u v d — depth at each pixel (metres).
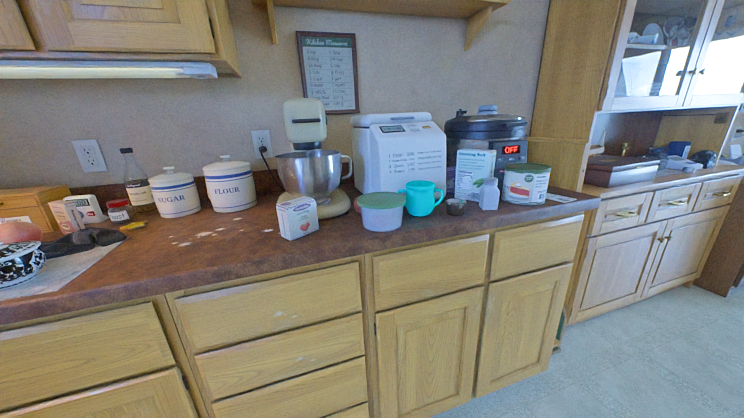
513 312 0.926
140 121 0.936
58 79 0.840
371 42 1.089
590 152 0.970
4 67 0.629
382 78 1.146
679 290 1.747
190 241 0.680
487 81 1.305
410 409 0.924
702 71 1.218
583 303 1.386
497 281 0.862
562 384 1.185
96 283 0.511
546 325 1.025
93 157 0.922
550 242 0.871
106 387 0.570
